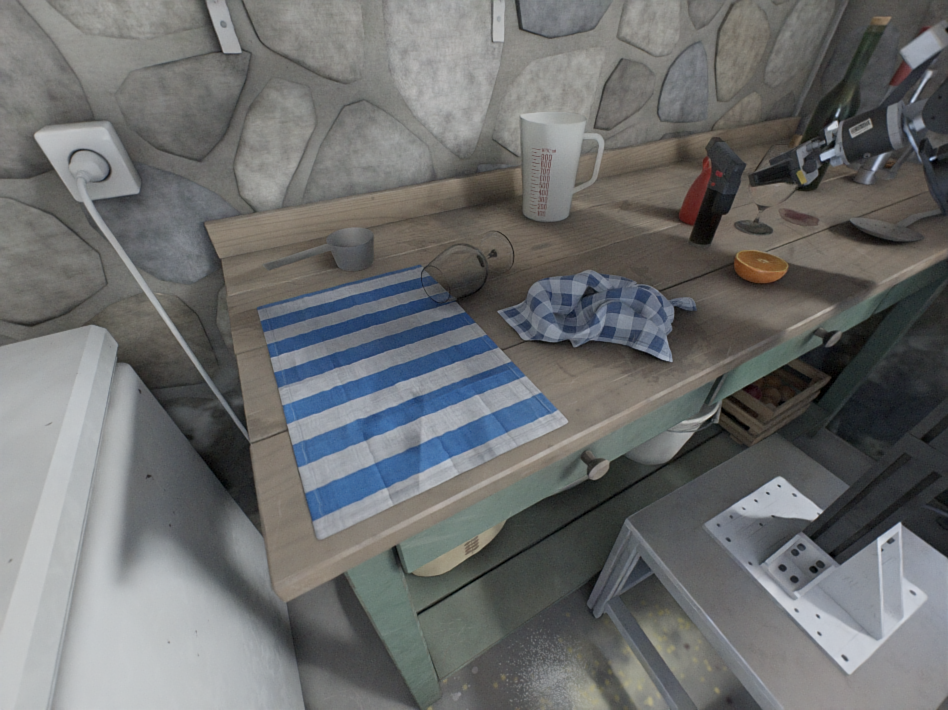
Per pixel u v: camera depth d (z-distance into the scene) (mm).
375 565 428
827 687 570
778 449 877
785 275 639
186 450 761
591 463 472
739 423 1283
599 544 1054
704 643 1005
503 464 377
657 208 856
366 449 389
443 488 359
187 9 533
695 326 538
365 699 928
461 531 449
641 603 1074
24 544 358
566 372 472
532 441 397
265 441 399
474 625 917
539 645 1005
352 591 1101
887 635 608
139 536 509
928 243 721
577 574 999
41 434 452
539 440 398
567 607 1068
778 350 638
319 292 608
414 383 458
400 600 510
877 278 630
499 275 645
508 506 473
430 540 425
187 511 670
